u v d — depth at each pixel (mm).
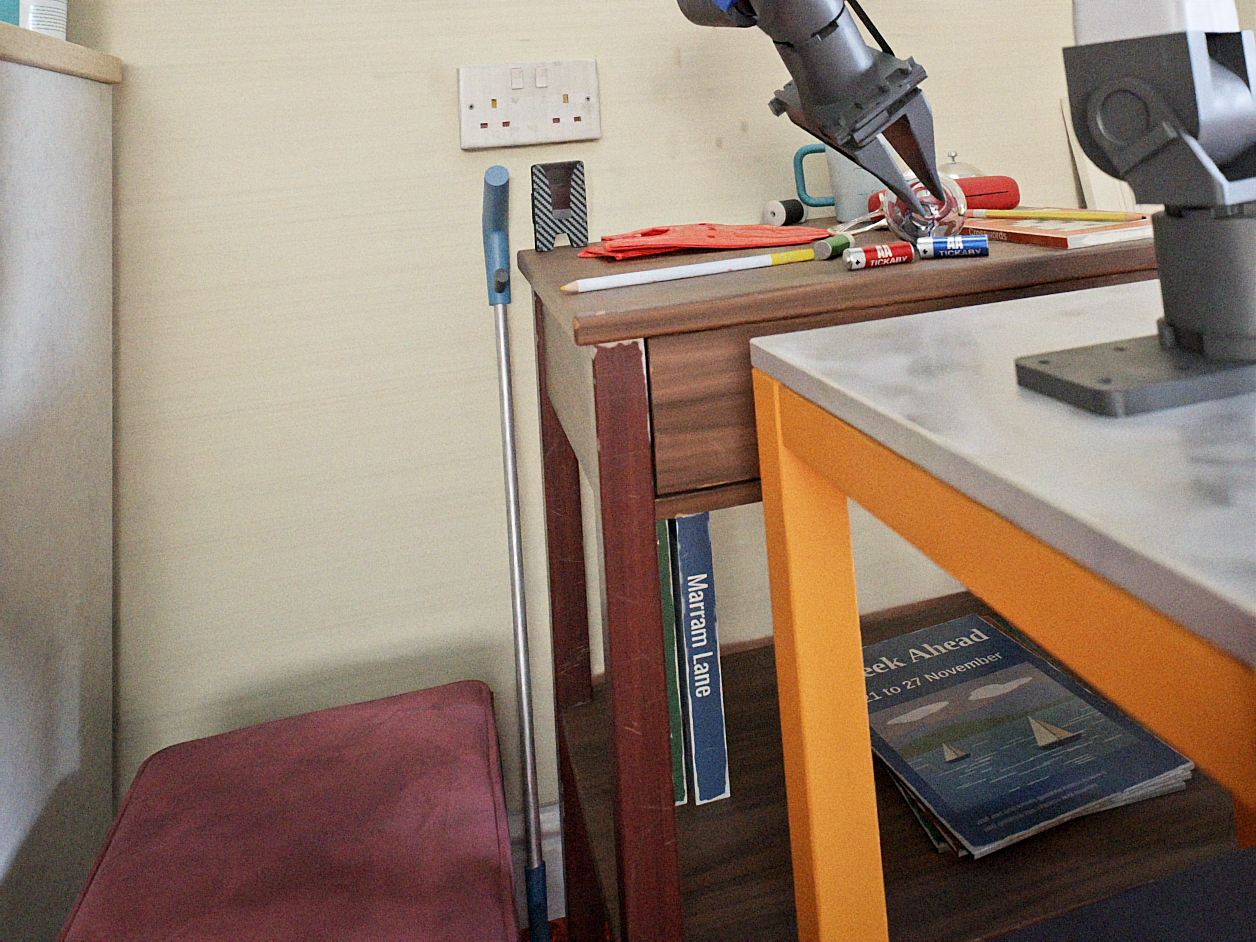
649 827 593
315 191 1010
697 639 806
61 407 792
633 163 1100
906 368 489
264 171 1000
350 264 1009
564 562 957
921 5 1223
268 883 603
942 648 965
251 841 642
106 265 914
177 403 950
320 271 1000
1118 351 449
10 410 699
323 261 1003
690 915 677
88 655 828
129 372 944
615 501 616
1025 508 325
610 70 1109
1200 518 289
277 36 1022
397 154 1036
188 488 943
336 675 952
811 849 522
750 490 644
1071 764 780
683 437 634
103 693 859
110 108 945
